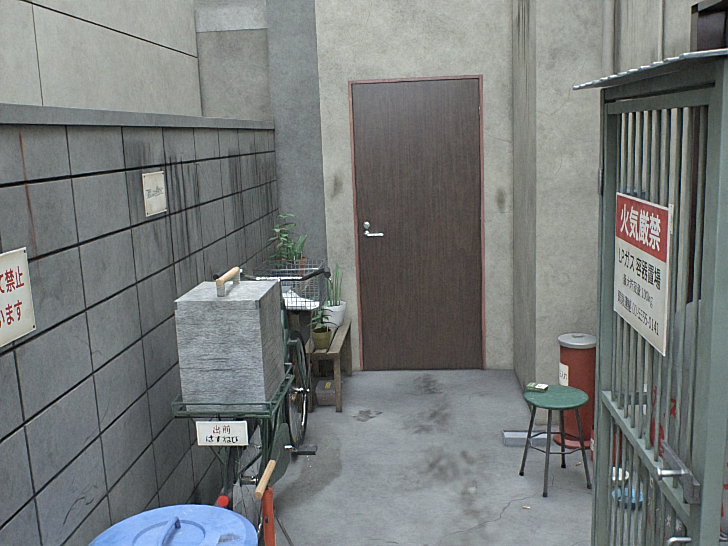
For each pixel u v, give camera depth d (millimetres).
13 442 1784
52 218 2005
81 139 2187
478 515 3238
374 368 5289
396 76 4894
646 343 3352
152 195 2745
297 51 4918
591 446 3709
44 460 1927
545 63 3829
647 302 1567
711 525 1278
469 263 5088
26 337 1858
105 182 2348
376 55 4879
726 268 1193
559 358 4118
